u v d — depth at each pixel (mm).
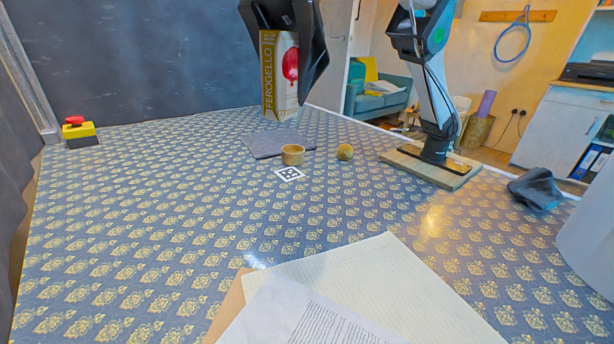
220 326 299
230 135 847
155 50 856
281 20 301
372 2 3286
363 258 405
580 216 411
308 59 317
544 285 377
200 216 477
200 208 498
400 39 488
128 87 846
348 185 602
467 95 2833
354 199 551
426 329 307
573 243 411
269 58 285
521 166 2292
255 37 307
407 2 437
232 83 1080
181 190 549
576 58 2131
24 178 533
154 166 637
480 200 572
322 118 1069
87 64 765
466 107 2436
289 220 479
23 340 279
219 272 370
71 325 296
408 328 307
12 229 415
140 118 908
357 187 596
